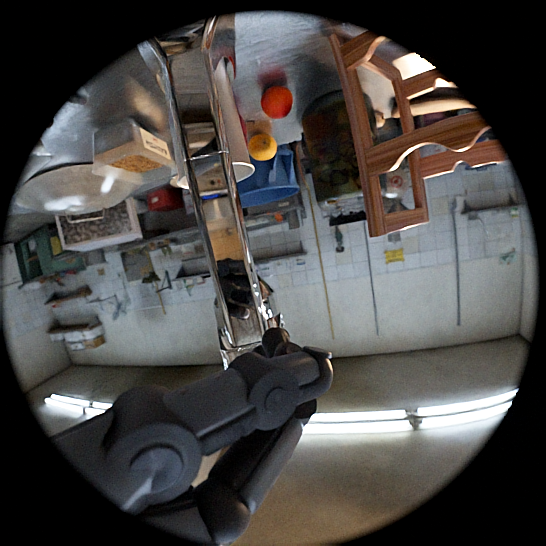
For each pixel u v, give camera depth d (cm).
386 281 289.1
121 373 410.1
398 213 34.1
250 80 34.7
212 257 20.1
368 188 30.0
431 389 223.7
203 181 18.7
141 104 33.9
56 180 45.9
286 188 191.0
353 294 303.0
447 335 284.5
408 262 277.5
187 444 5.1
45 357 435.5
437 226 259.9
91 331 406.8
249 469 6.3
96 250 346.8
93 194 54.8
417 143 23.6
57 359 461.0
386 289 291.3
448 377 232.5
